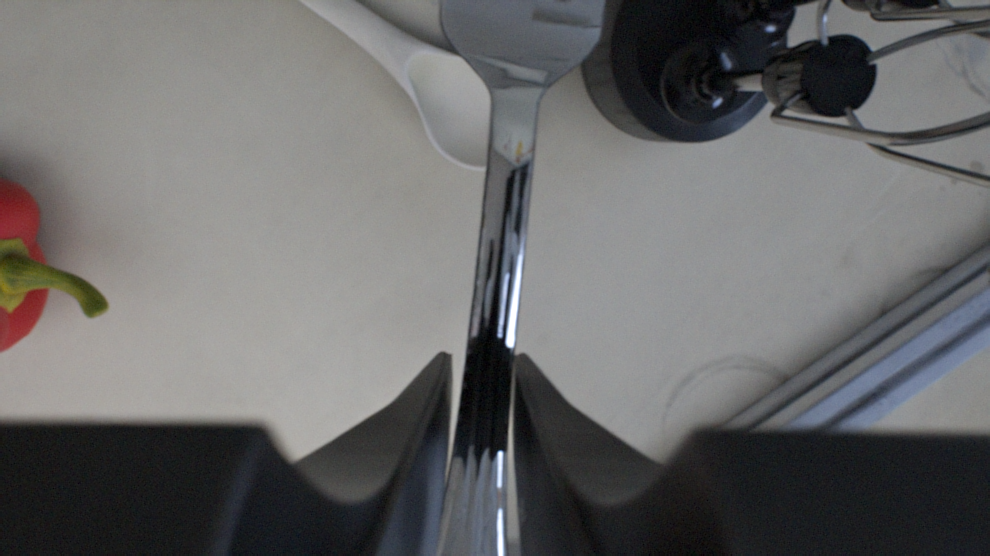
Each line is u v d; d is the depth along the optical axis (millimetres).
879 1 174
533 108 124
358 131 338
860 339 389
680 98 261
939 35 173
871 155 374
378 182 344
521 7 122
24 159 322
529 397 115
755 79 216
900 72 366
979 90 374
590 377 382
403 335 363
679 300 379
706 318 383
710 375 391
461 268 359
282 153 336
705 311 382
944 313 368
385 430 96
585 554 65
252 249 344
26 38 311
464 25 122
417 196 348
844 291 390
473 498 145
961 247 393
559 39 124
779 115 169
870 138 131
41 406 348
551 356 376
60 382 346
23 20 310
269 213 341
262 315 352
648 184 362
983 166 384
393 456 86
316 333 357
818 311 391
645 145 357
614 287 372
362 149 340
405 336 364
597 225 363
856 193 378
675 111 262
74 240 332
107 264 337
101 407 352
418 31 331
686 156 361
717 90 246
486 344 135
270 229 343
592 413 387
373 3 326
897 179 379
